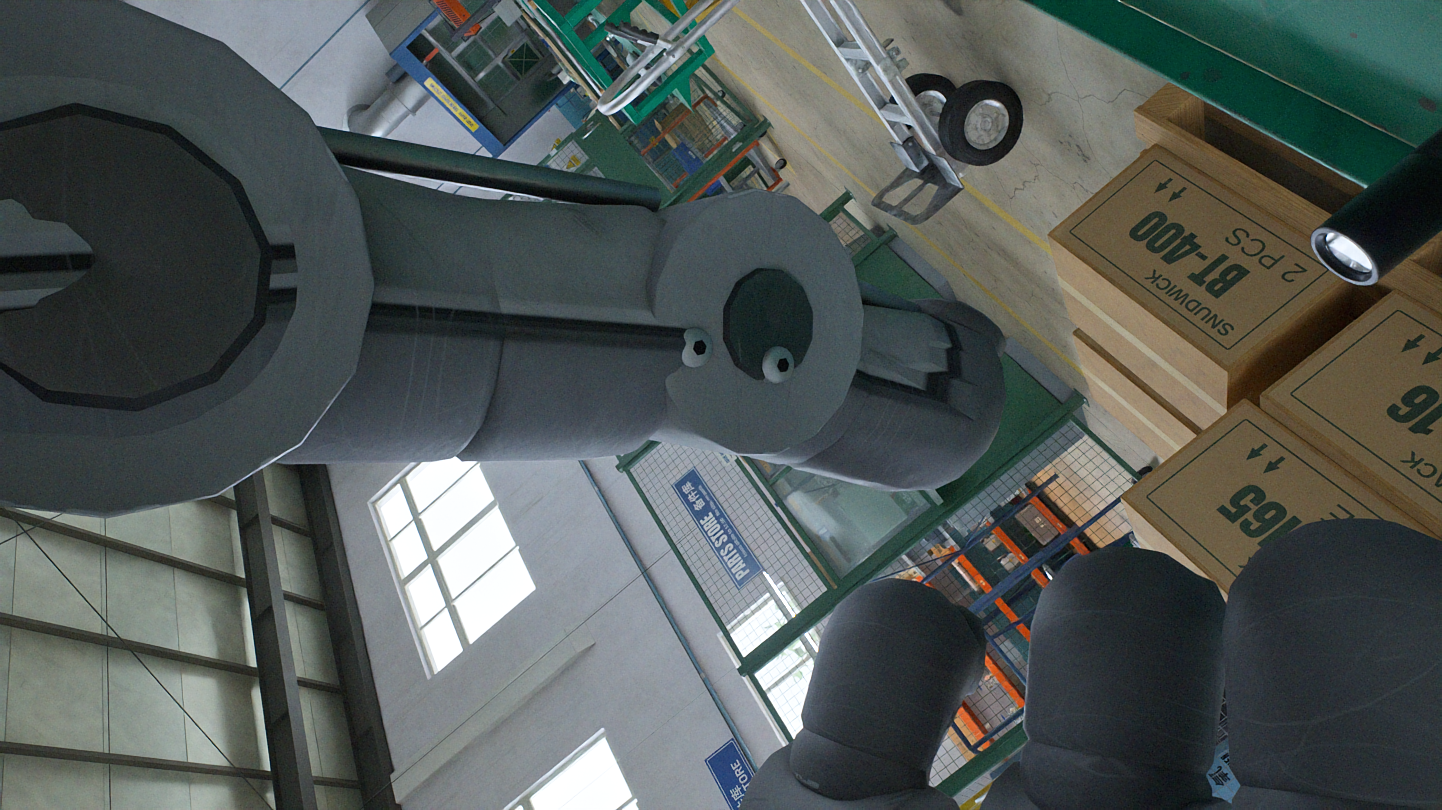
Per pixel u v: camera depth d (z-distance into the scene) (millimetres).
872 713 79
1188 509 1683
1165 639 67
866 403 69
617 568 11519
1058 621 72
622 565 11500
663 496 11630
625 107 3654
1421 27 360
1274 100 450
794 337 61
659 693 10516
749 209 59
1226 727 5332
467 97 12172
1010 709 8221
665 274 56
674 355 56
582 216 57
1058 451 5187
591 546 11860
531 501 12687
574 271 55
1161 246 1867
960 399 74
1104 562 72
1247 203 1818
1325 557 52
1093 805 65
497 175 58
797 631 5008
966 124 2748
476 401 51
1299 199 1704
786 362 60
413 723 12088
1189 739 65
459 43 11648
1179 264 1834
